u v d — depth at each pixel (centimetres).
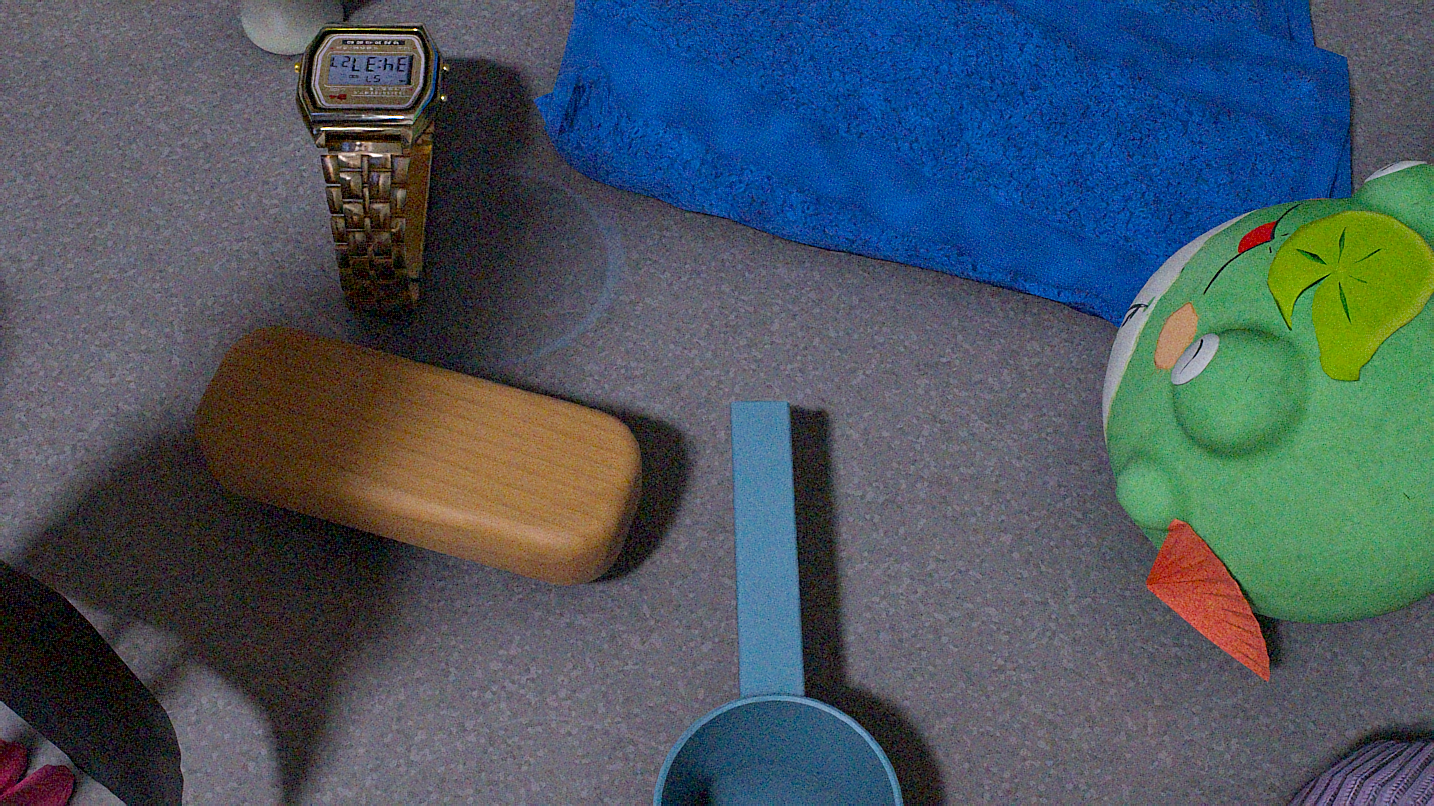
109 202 44.8
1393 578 34.6
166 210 44.8
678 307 43.7
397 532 37.8
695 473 41.2
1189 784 37.7
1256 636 35.6
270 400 38.0
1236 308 34.3
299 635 38.8
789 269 44.4
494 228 44.8
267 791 36.9
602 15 44.1
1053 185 43.9
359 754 37.4
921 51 43.7
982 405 42.5
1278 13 46.5
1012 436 42.0
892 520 40.8
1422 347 33.2
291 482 37.3
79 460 40.9
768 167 43.3
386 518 37.4
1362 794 33.5
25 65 47.1
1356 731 38.4
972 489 41.3
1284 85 45.4
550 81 47.4
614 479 37.2
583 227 44.9
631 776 37.4
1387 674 39.1
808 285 44.2
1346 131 44.9
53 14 48.1
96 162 45.5
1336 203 35.9
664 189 43.9
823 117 43.4
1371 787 33.6
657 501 40.8
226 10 48.4
